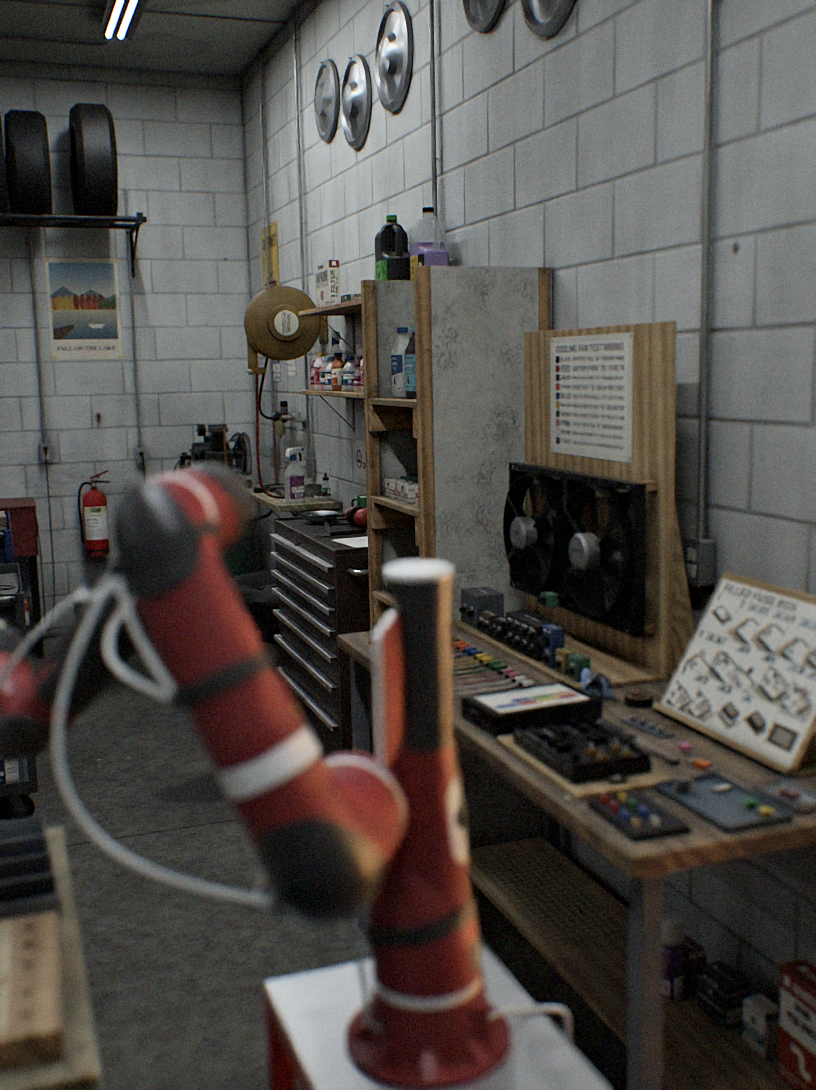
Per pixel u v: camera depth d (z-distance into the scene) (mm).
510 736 2270
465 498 3358
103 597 1193
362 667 3197
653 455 2664
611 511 2676
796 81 2312
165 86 6888
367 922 1435
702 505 2682
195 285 7104
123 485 7121
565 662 2698
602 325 3111
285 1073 1592
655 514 2674
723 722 2251
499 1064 1393
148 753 4916
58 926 1538
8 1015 1312
